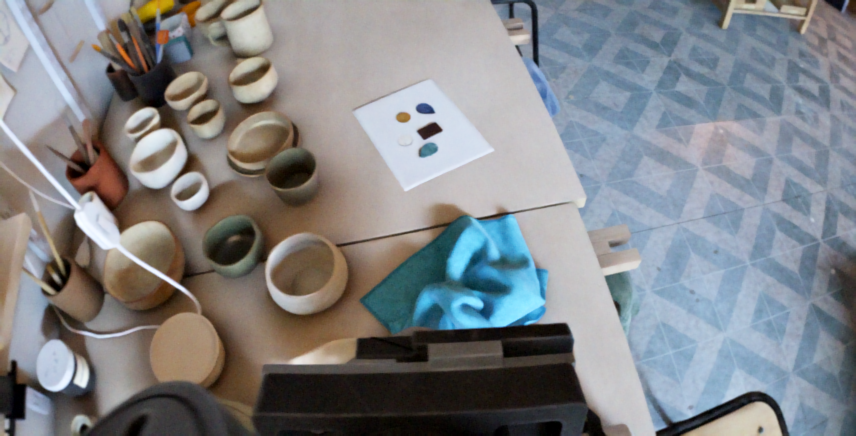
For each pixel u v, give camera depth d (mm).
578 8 2324
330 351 560
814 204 1662
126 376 607
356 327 634
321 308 612
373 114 818
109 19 908
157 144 784
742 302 1486
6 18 520
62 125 730
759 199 1688
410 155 768
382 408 142
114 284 651
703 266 1565
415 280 658
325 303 609
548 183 728
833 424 1219
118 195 752
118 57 825
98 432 68
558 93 1996
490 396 145
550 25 2246
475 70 861
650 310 1502
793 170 1753
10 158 568
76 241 733
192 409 59
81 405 584
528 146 765
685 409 1332
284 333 634
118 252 670
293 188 684
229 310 654
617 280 793
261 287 669
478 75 853
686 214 1672
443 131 789
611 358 592
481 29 924
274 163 719
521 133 779
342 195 738
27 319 572
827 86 2041
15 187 580
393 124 803
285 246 644
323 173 761
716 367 1386
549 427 162
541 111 802
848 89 2039
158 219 741
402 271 667
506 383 149
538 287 621
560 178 732
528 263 645
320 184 751
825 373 1316
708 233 1627
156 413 63
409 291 652
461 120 799
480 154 761
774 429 731
